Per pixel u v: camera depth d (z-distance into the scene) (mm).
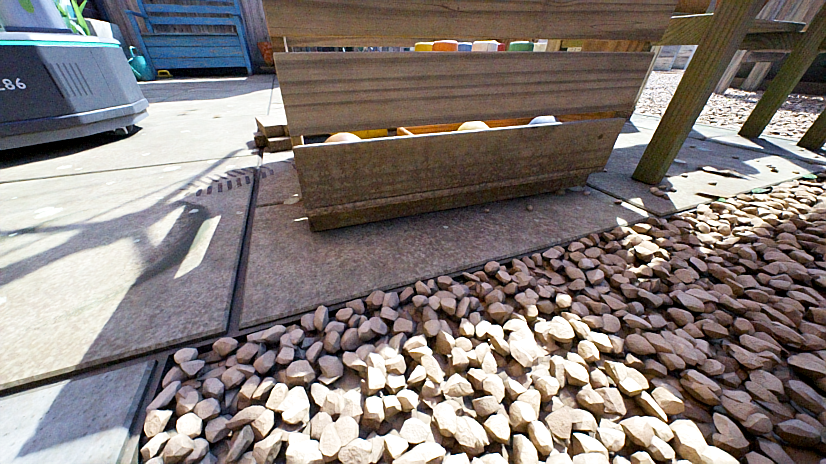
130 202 453
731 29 374
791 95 1609
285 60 246
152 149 716
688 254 326
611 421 190
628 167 582
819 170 561
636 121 973
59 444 169
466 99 318
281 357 218
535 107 353
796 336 227
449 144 343
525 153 388
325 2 233
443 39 590
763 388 192
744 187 492
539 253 342
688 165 590
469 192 420
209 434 178
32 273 304
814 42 655
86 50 683
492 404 190
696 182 512
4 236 364
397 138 320
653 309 278
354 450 165
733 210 428
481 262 322
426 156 342
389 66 275
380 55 267
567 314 255
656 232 367
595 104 380
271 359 219
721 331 235
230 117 1084
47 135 648
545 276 321
